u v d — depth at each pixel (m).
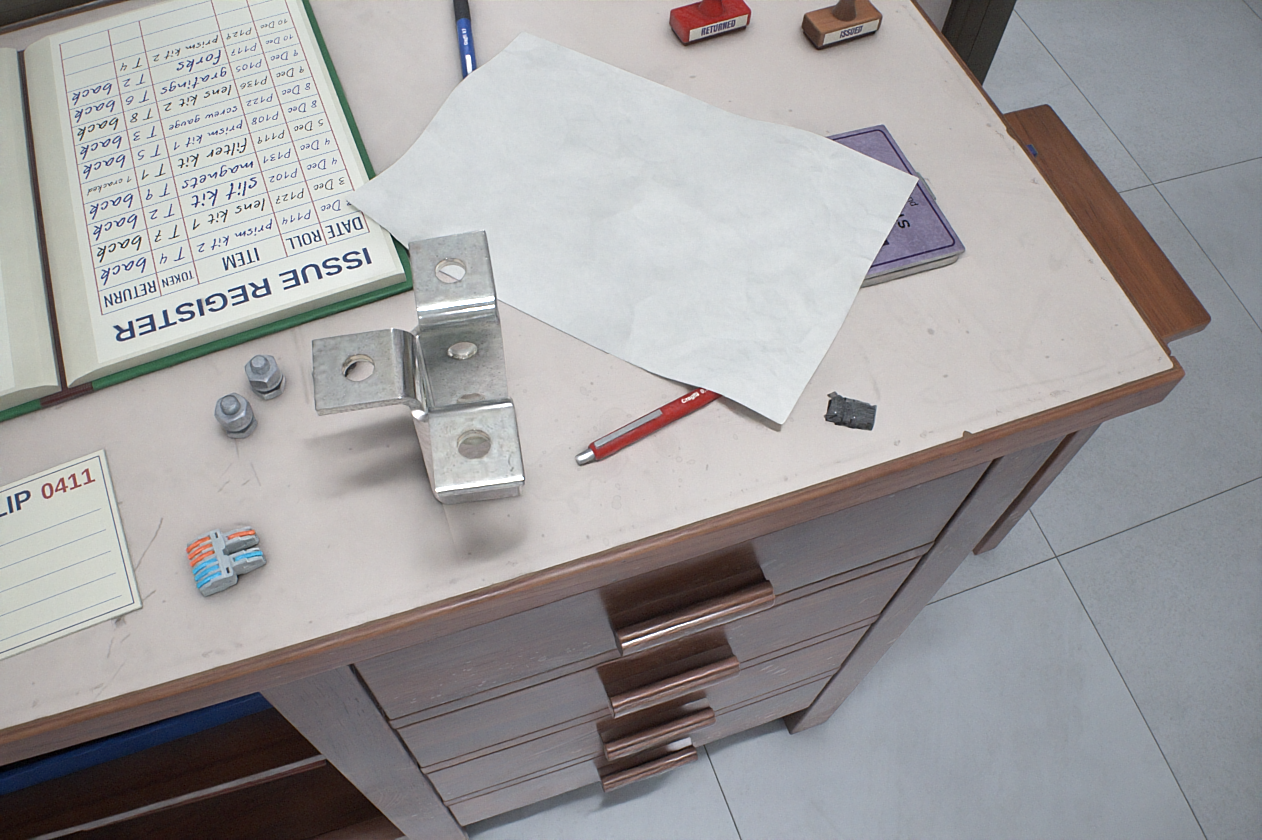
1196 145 1.963
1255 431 1.642
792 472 0.565
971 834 1.327
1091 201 1.071
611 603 0.679
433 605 0.523
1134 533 1.547
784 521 0.575
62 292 0.598
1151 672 1.439
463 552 0.537
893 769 1.368
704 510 0.553
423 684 0.693
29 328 0.580
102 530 0.535
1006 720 1.403
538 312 0.611
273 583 0.526
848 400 0.582
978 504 0.767
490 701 0.779
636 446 0.570
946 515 0.769
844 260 0.620
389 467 0.560
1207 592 1.501
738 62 0.721
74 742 0.509
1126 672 1.439
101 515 0.539
